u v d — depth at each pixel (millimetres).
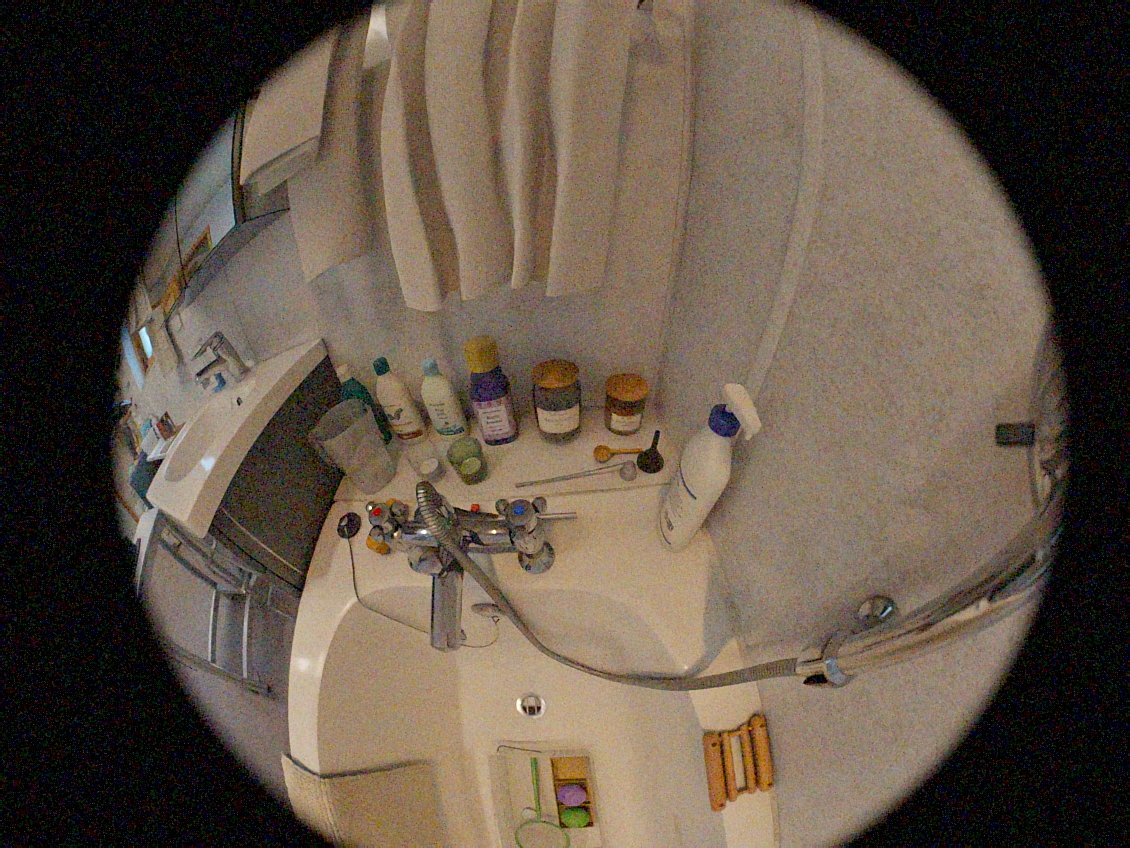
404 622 366
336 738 129
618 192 322
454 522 288
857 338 134
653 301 457
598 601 351
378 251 315
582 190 206
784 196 157
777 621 218
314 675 174
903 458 105
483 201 205
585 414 595
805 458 203
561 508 432
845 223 110
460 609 240
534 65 114
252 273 221
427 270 223
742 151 178
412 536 286
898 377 105
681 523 323
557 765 347
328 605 264
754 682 227
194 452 198
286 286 282
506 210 239
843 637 88
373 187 237
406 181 156
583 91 131
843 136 66
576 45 85
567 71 108
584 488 461
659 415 588
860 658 64
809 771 80
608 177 216
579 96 133
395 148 128
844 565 148
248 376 304
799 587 197
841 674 73
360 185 190
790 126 104
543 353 506
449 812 176
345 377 397
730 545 330
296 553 282
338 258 222
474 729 395
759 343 253
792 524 218
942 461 74
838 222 116
